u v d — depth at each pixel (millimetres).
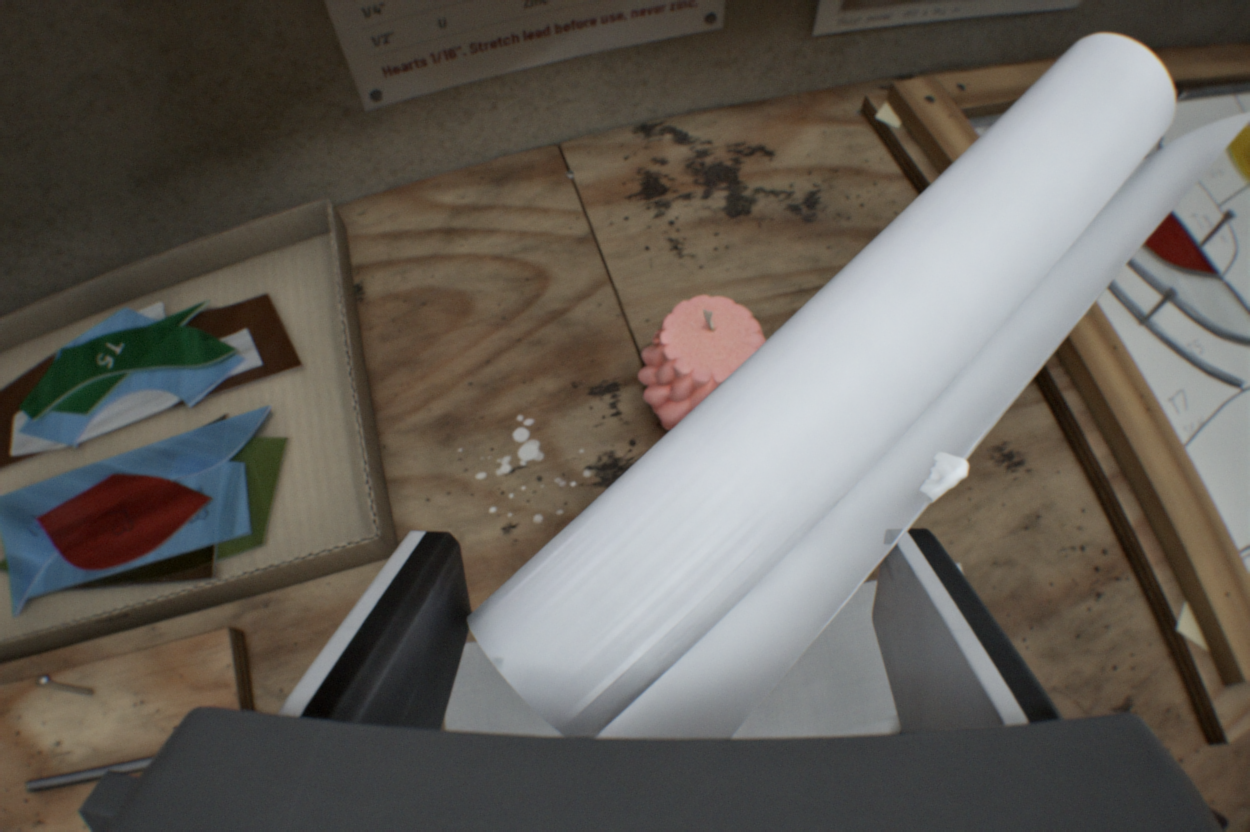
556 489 411
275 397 440
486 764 58
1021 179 128
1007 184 128
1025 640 362
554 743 60
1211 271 434
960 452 125
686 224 487
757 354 131
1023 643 361
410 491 414
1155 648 353
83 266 473
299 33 385
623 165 513
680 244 480
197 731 61
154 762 58
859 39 511
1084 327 400
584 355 447
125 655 357
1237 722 314
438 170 519
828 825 51
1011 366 136
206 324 463
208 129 419
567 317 459
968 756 55
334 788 55
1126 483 376
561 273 474
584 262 477
